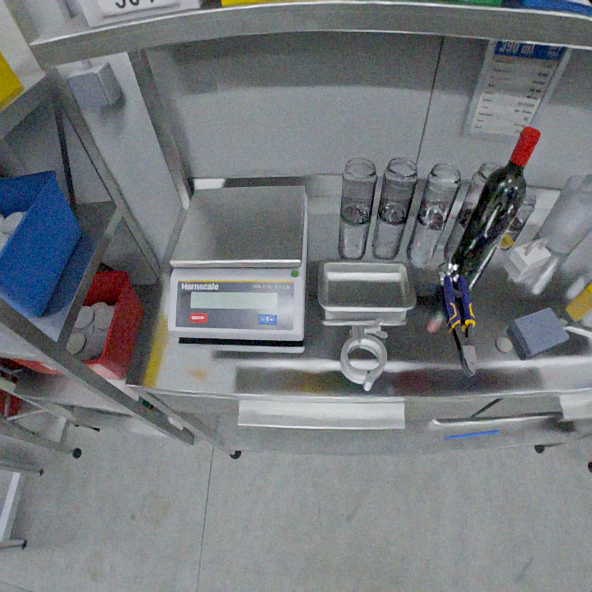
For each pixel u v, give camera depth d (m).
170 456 1.297
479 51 0.490
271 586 1.014
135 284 1.139
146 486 1.228
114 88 0.563
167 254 0.717
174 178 0.718
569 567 0.949
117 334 0.887
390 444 1.062
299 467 1.256
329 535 1.106
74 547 1.087
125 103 0.612
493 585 0.951
